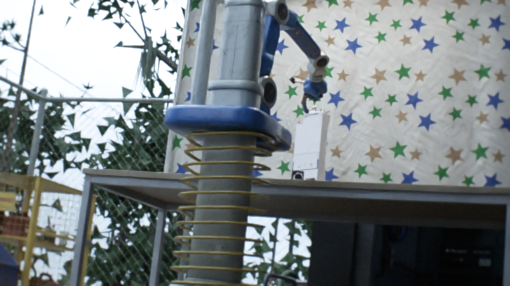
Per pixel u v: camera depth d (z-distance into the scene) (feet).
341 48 13.009
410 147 12.181
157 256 12.839
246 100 8.753
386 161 12.247
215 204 8.496
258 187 10.180
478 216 10.968
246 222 8.261
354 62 12.900
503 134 11.759
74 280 10.651
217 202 8.494
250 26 9.041
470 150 11.879
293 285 15.341
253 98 8.792
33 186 21.480
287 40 13.414
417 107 12.318
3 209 19.583
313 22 13.336
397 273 16.567
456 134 12.003
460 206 10.267
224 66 9.007
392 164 12.203
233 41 9.052
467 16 12.475
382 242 15.251
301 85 13.065
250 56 8.946
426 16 12.693
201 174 8.696
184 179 8.605
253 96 8.795
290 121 12.945
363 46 12.933
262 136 8.577
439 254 17.970
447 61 12.356
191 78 13.763
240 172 8.542
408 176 12.062
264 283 13.915
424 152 12.065
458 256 17.803
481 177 11.694
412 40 12.672
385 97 12.545
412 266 18.083
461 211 10.668
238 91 8.792
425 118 12.214
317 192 9.904
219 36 13.854
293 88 13.100
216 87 8.887
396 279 16.484
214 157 8.664
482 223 11.309
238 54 8.980
